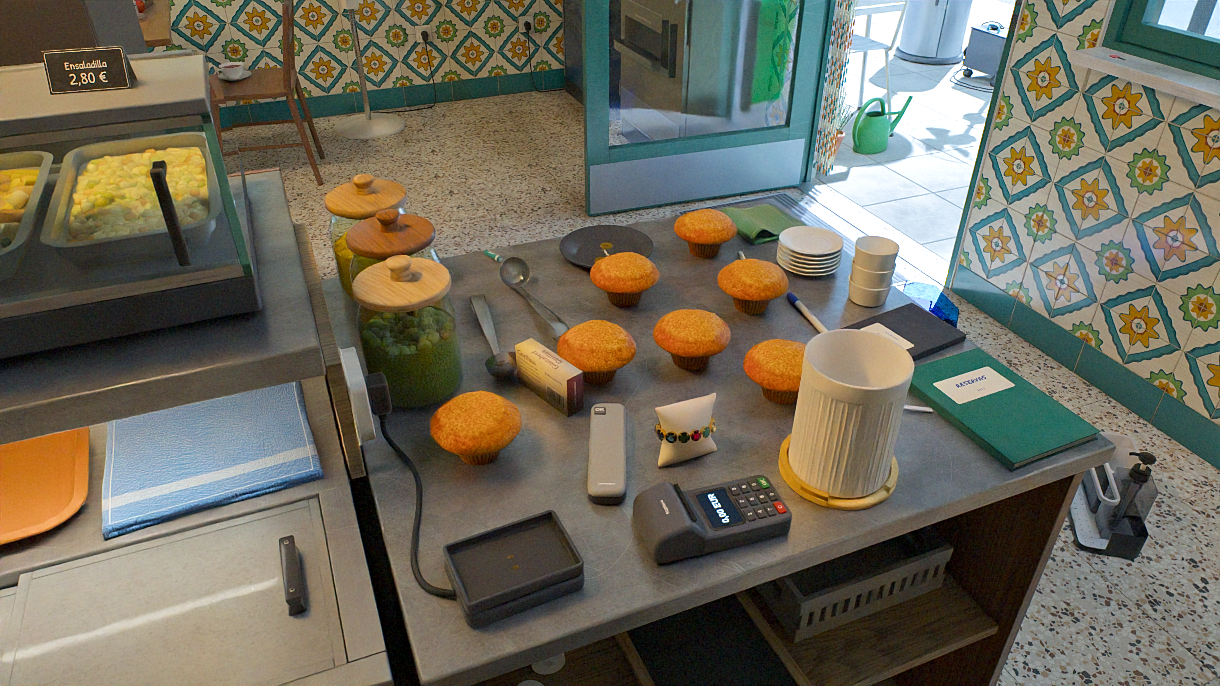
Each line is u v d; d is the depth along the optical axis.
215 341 0.901
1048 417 1.106
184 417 1.079
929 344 1.254
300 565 0.892
